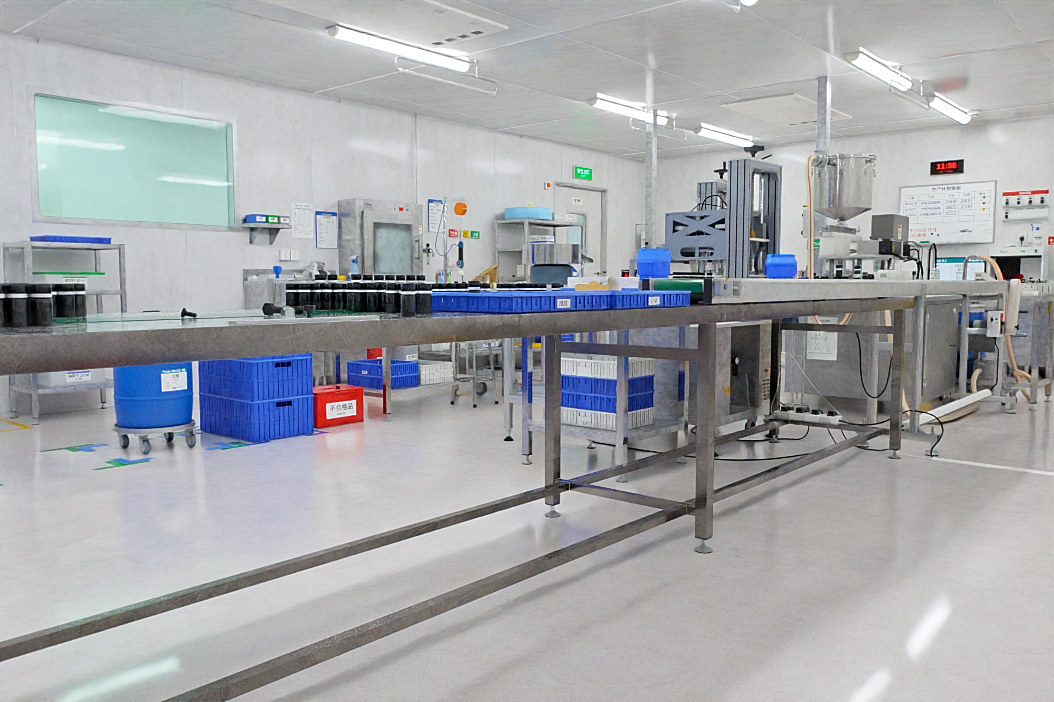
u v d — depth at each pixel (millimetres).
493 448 4505
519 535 2955
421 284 1914
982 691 1828
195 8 4955
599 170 10369
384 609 2285
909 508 3311
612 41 5628
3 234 5483
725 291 2650
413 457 4272
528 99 7412
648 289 2786
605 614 2251
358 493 3542
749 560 2690
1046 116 8091
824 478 3817
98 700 1787
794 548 2811
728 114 8071
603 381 3924
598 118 8268
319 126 7269
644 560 2689
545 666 1946
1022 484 3706
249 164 6787
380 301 2074
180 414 4443
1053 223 8113
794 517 3183
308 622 2197
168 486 3662
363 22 5159
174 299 6375
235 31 5410
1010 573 2570
